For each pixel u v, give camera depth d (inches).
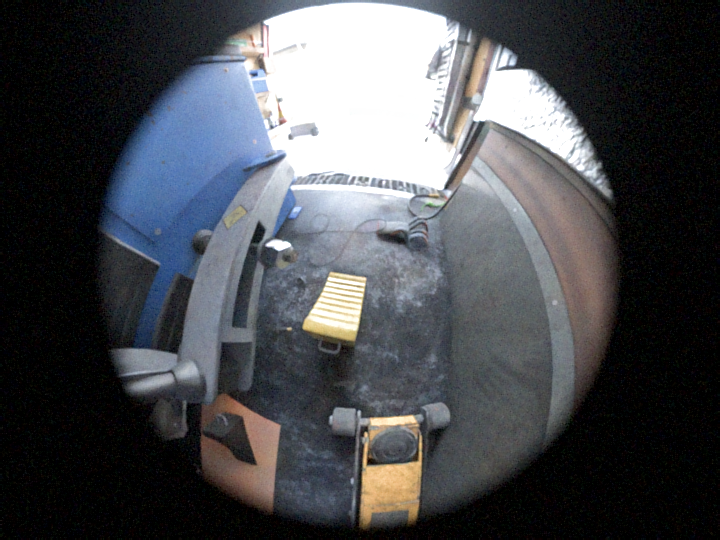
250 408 9.23
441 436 7.35
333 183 27.15
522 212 6.01
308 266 17.82
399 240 19.58
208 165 6.56
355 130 126.30
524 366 4.12
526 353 4.35
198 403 7.65
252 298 7.11
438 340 13.37
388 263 17.91
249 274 8.23
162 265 4.78
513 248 7.09
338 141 101.36
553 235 3.79
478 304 10.42
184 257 6.66
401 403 10.42
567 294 2.75
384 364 12.55
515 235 6.88
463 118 16.72
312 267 17.75
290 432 8.45
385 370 12.24
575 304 2.20
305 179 28.60
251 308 6.86
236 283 5.92
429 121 26.86
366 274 17.24
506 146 6.11
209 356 3.55
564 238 3.06
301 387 11.25
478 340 9.15
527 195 5.42
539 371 3.02
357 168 70.86
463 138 19.42
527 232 5.72
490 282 9.35
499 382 5.37
